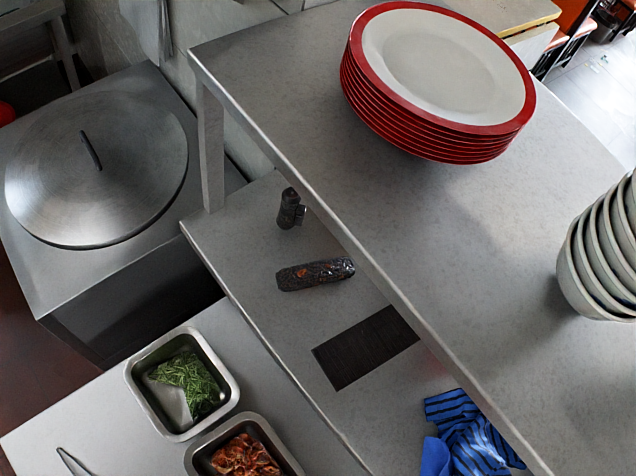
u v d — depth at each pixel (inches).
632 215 10.99
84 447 27.04
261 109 16.63
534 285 15.23
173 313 44.77
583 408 13.32
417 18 17.72
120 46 49.81
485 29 18.03
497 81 17.04
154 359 29.98
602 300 12.74
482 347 13.76
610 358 14.41
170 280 38.17
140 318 40.11
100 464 26.76
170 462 27.92
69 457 26.45
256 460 28.25
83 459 26.63
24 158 32.22
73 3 61.98
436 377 27.05
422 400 26.21
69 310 30.11
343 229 14.92
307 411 31.46
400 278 14.38
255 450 29.01
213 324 33.19
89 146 31.74
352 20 20.46
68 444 26.85
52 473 25.62
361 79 15.46
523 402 13.10
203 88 19.38
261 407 31.00
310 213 30.88
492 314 14.38
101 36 55.76
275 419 30.78
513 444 13.00
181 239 33.79
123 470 26.94
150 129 35.54
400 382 26.52
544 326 14.53
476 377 13.25
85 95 36.49
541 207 17.04
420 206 15.85
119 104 36.34
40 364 56.30
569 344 14.38
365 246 14.69
